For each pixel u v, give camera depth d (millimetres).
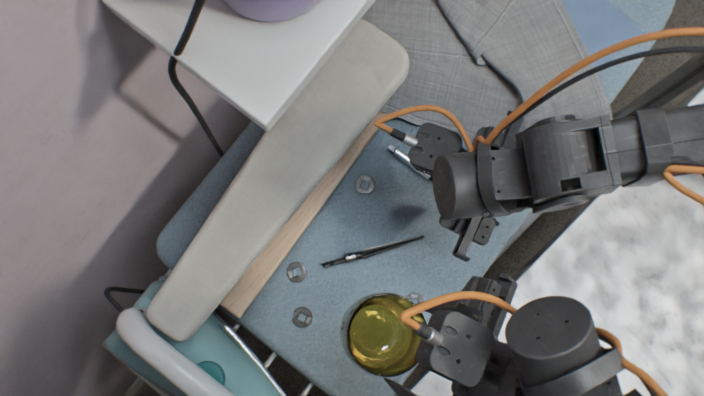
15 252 669
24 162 577
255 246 759
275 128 778
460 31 898
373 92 785
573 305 495
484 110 898
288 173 771
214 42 510
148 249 1029
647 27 920
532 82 902
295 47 510
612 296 894
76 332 994
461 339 519
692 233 908
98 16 531
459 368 516
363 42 793
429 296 866
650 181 576
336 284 866
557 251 901
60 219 707
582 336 468
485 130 776
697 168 541
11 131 532
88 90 589
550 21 916
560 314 492
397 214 880
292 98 516
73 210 719
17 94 508
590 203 915
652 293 896
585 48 912
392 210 880
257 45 510
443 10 906
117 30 566
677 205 912
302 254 870
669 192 915
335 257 871
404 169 888
